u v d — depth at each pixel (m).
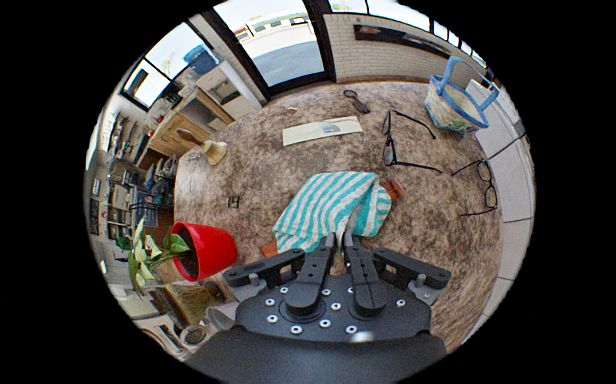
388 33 0.474
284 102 0.346
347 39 0.722
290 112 0.326
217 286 0.258
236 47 0.651
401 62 0.958
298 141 0.296
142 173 1.689
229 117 1.348
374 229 0.175
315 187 0.220
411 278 0.053
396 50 0.754
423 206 0.213
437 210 0.203
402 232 0.213
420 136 0.241
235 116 1.363
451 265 0.162
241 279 0.060
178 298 0.123
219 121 1.278
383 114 0.273
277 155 0.302
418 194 0.221
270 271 0.073
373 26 0.395
